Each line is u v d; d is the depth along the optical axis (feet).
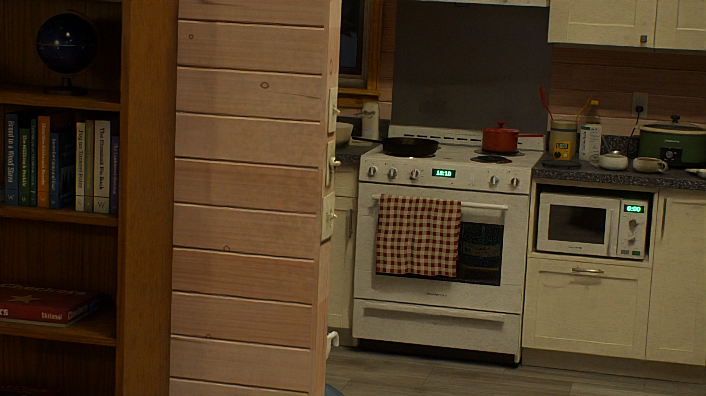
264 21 11.513
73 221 11.016
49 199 11.219
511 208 19.570
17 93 11.194
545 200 19.689
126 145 10.800
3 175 12.228
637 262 19.507
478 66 21.557
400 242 19.770
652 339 19.606
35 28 11.948
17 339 12.439
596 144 20.659
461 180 19.702
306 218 11.686
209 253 11.936
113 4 11.750
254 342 11.978
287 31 11.480
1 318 11.468
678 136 20.000
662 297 19.485
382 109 22.029
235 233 11.853
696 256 19.316
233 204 11.818
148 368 11.639
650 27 19.767
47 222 12.197
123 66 10.707
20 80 12.053
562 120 21.208
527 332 20.010
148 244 11.405
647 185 19.183
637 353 19.685
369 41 21.862
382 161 19.958
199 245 11.946
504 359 20.227
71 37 11.087
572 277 19.765
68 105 10.877
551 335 19.962
